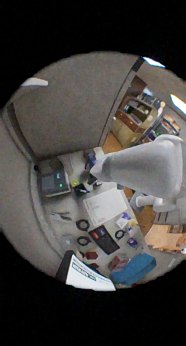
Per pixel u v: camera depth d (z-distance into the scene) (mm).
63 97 166
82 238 292
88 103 267
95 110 332
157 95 1008
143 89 908
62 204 367
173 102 606
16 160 151
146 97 842
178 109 698
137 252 289
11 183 97
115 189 533
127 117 1571
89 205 424
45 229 194
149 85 644
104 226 377
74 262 67
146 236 1131
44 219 246
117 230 388
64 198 390
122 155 101
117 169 106
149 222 1362
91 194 462
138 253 281
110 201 480
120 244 329
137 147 81
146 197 531
